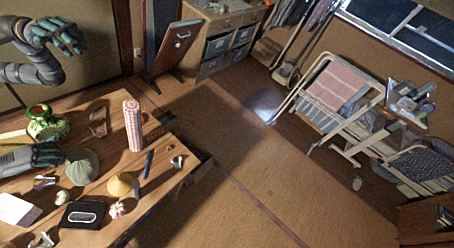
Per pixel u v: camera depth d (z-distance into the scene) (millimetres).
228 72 2610
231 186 1598
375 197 1988
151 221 1278
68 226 583
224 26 1879
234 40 2325
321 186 1872
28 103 1460
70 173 634
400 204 2030
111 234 626
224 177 1630
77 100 1674
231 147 1847
